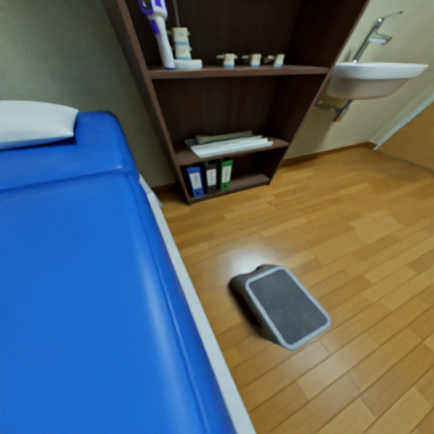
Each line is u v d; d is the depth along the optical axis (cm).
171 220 101.6
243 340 59.9
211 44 56.5
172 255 63.3
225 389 38.4
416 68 65.9
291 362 55.7
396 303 69.3
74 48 47.2
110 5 35.7
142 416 9.9
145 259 17.7
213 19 51.3
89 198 24.0
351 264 81.8
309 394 50.6
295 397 50.1
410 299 70.5
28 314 13.3
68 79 52.3
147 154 88.6
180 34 43.2
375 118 142.4
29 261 16.6
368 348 58.6
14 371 11.1
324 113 112.0
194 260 82.4
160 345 12.4
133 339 12.5
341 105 111.2
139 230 20.5
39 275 15.6
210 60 60.5
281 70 52.5
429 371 54.5
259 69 49.7
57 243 18.2
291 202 115.1
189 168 85.4
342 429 45.9
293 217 104.7
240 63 65.0
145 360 11.7
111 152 35.0
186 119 77.6
